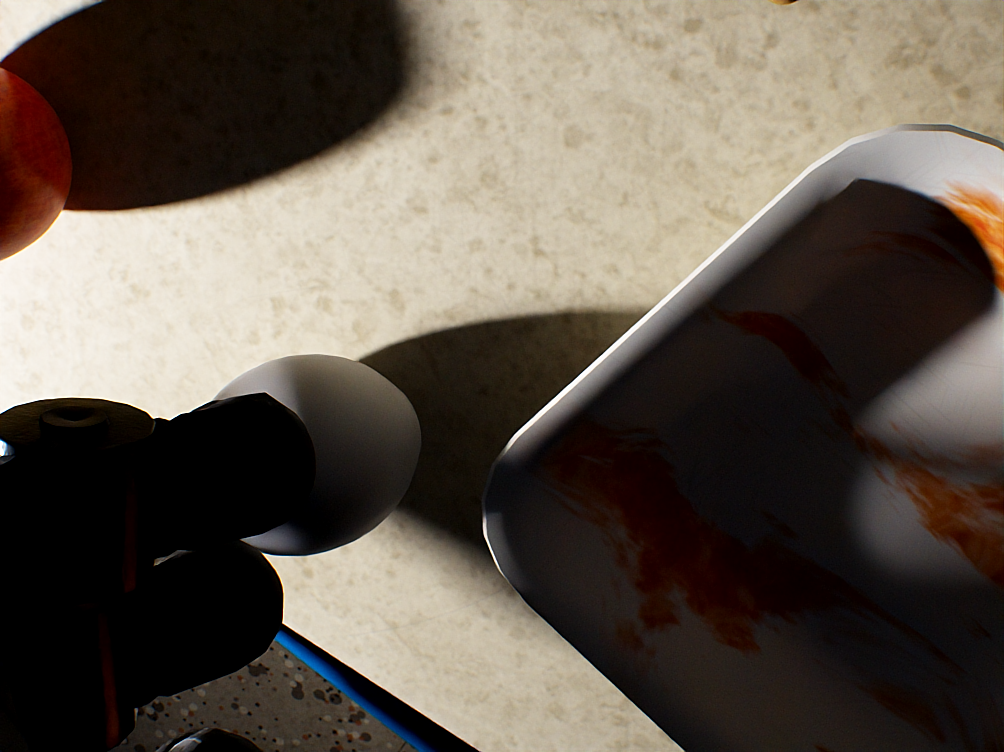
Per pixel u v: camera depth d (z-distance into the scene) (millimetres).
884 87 461
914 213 449
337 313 534
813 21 459
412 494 554
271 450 125
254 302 541
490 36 485
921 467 494
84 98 528
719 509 517
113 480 116
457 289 520
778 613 526
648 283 502
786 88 468
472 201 507
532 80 487
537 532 504
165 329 554
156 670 131
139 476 118
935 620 513
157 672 131
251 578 136
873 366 485
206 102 517
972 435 486
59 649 123
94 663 127
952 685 520
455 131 499
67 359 569
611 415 486
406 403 506
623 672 511
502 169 500
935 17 450
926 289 472
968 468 490
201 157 525
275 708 1435
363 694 923
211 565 135
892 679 525
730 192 484
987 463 488
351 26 495
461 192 506
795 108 469
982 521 495
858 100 464
